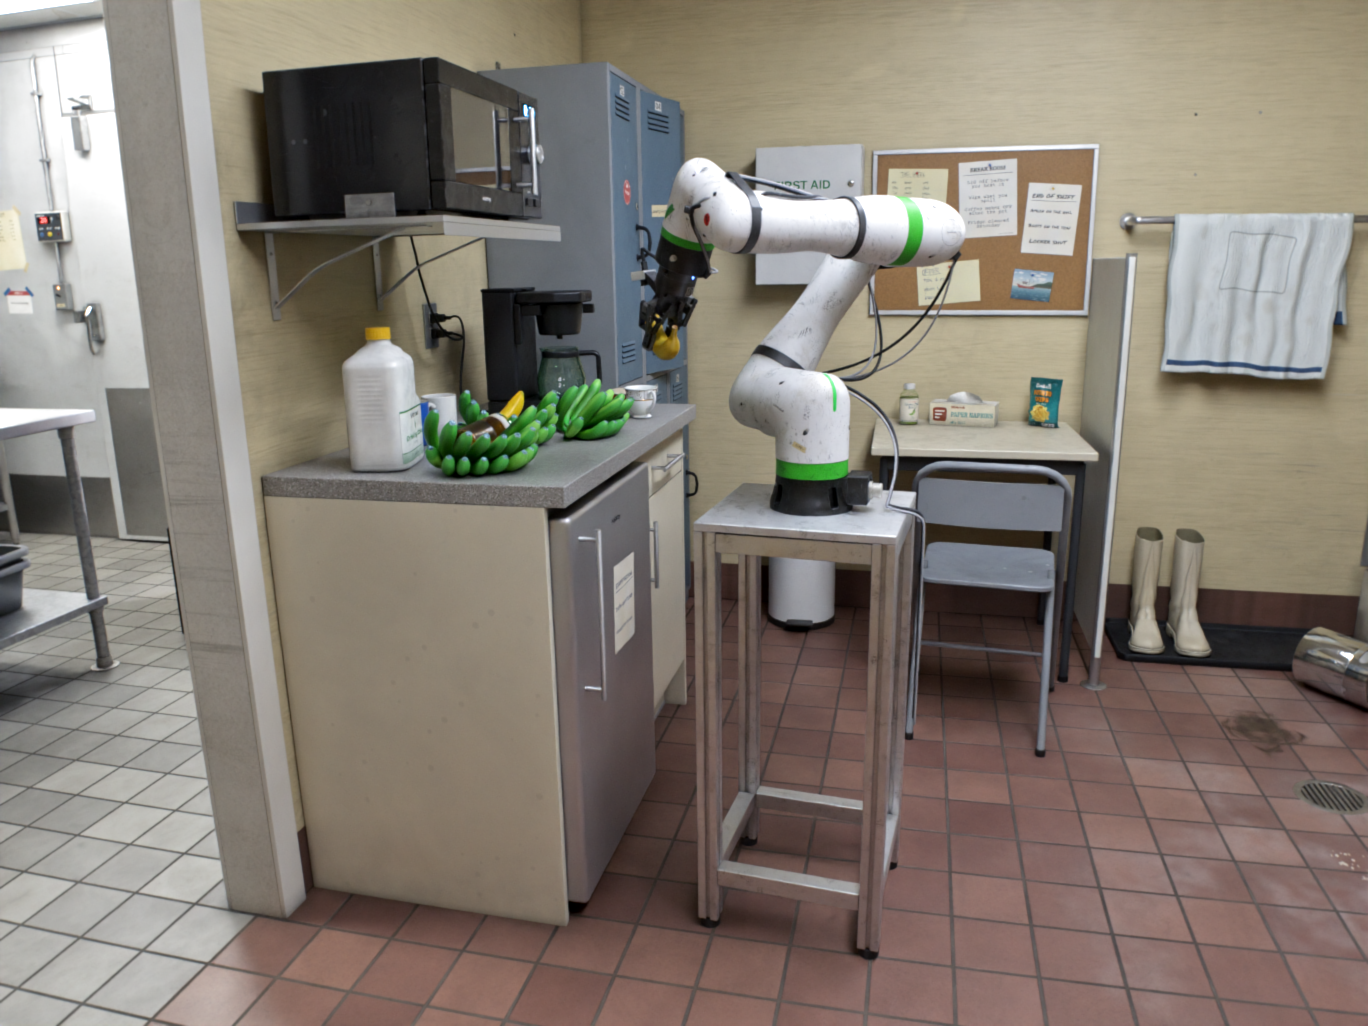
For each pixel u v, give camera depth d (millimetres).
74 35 4328
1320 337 3091
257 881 1981
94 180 4433
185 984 1795
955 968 1817
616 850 2219
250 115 1795
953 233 1798
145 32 1594
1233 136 3101
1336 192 3068
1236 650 3259
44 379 4820
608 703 2046
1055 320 3365
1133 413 3376
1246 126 3085
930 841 2229
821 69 3348
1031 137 3245
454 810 1954
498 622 1827
